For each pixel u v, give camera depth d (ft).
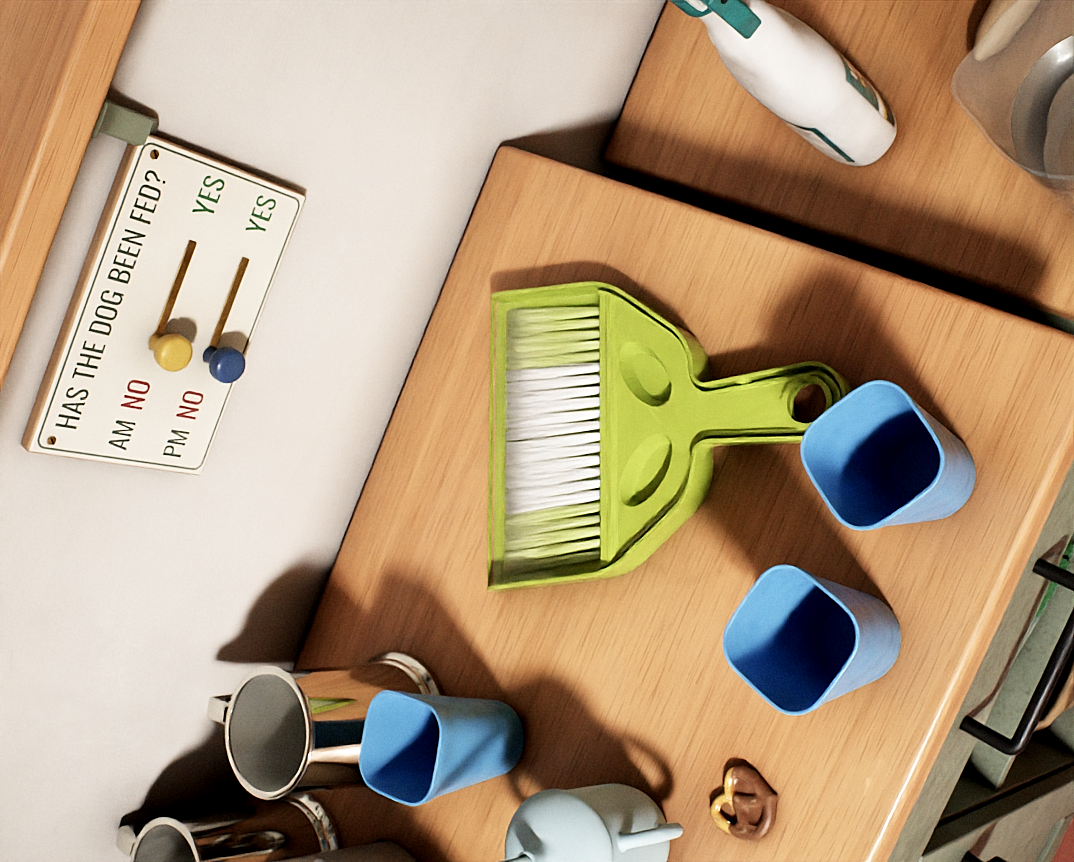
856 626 1.859
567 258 2.728
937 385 2.175
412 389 2.950
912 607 2.138
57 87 1.522
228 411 2.624
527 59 2.901
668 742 2.386
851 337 2.290
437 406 2.892
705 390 2.410
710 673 2.355
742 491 2.377
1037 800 3.508
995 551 2.066
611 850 2.124
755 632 2.055
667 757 2.381
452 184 2.872
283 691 2.676
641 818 2.257
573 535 2.573
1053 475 2.038
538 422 2.681
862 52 2.800
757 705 2.286
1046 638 3.353
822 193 2.808
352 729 2.519
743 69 2.446
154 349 2.303
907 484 2.170
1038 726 3.882
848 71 2.467
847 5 2.842
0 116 1.602
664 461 2.468
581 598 2.562
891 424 2.079
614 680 2.482
